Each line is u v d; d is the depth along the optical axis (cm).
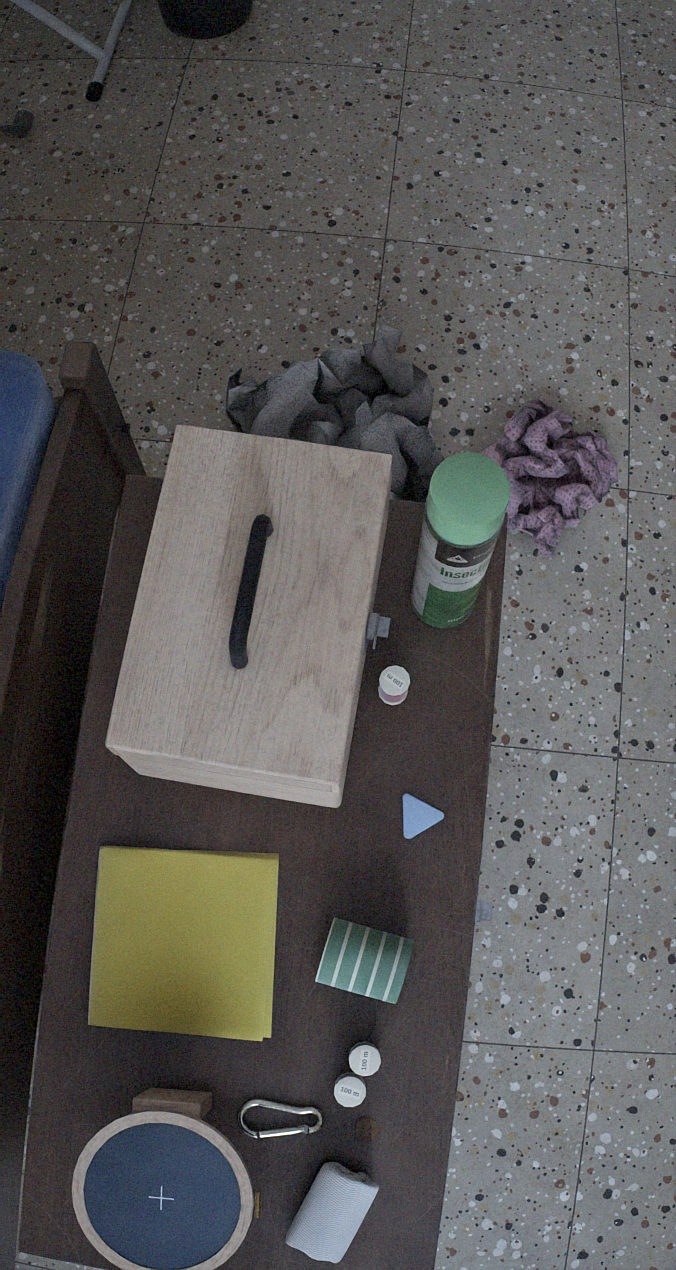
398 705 109.8
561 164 180.1
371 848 106.1
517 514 158.3
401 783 107.7
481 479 86.9
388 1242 95.8
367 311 171.6
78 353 116.0
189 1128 89.7
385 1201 97.0
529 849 149.4
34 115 184.1
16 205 178.3
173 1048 101.0
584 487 158.1
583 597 158.9
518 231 175.9
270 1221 96.4
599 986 144.3
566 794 151.4
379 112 183.1
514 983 144.6
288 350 169.7
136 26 190.3
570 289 172.9
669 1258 133.6
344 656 95.6
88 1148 89.1
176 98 184.5
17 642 105.2
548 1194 136.7
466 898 104.8
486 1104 140.2
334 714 94.3
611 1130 138.9
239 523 98.9
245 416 158.3
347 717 94.2
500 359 169.2
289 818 106.9
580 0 192.5
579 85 185.5
